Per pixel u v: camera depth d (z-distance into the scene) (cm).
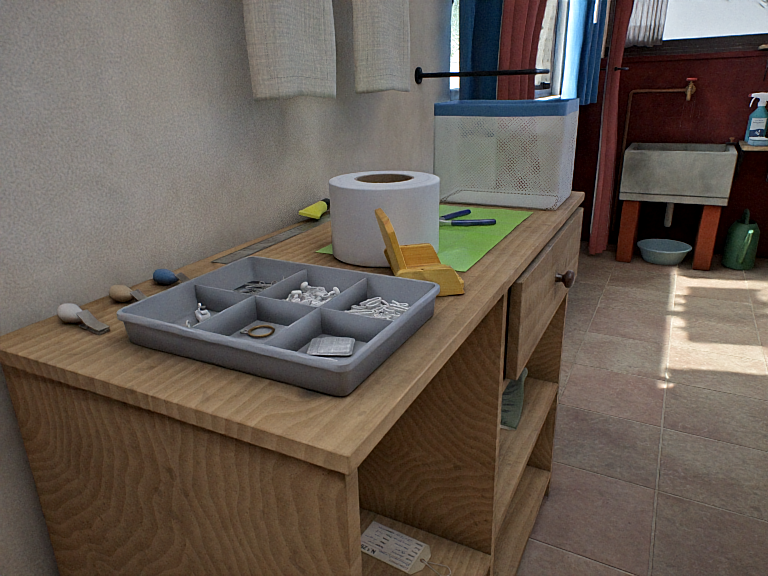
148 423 49.9
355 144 120.7
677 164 288.8
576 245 115.4
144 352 53.5
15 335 57.9
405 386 46.3
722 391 190.2
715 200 286.3
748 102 300.5
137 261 75.1
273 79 77.5
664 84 314.7
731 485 147.9
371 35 99.6
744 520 136.7
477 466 85.9
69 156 65.0
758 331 232.5
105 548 60.9
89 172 67.4
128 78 70.3
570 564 125.1
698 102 310.2
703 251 299.7
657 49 314.3
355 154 121.3
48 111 62.2
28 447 61.6
